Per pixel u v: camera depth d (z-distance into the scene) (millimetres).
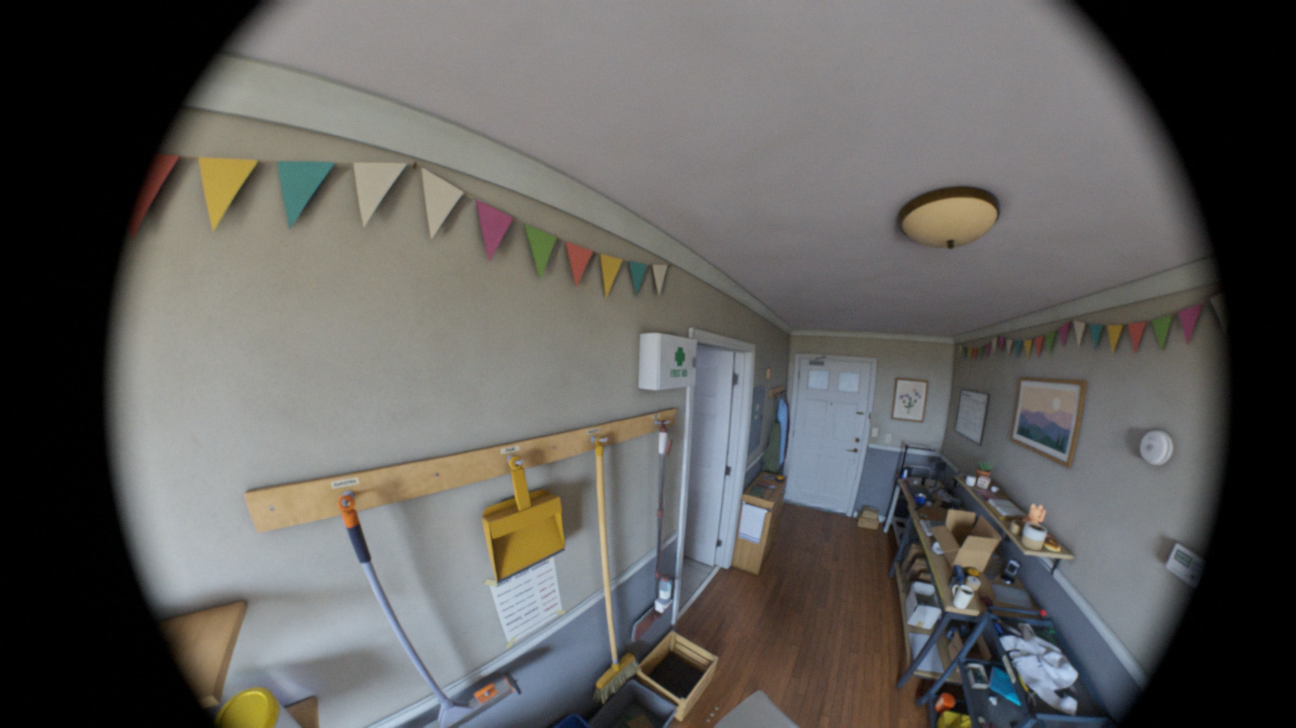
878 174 443
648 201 718
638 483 1047
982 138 230
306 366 249
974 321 1431
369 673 255
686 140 455
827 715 833
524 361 624
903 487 2202
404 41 136
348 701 193
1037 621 437
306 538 231
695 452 2309
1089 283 408
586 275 748
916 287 1103
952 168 334
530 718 584
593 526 859
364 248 301
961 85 164
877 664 1064
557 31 197
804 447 3365
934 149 310
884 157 385
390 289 356
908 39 141
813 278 1293
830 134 371
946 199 409
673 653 1349
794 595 1849
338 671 204
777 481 2450
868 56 190
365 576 310
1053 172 191
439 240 413
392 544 367
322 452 274
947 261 742
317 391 267
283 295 203
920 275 945
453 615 453
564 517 756
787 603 1771
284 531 201
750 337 2010
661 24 201
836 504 3119
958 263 726
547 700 658
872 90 245
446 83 233
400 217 339
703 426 2253
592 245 748
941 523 1396
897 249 778
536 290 625
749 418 2121
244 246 133
